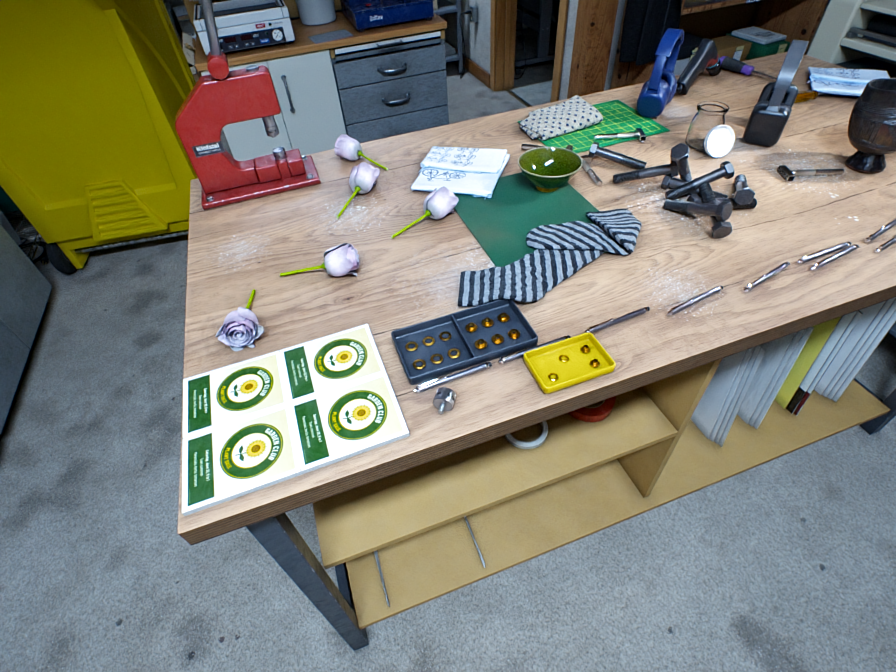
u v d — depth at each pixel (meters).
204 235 0.986
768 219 0.900
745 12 2.720
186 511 0.564
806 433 1.415
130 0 1.827
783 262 0.813
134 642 1.263
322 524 0.982
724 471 1.350
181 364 1.945
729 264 0.819
